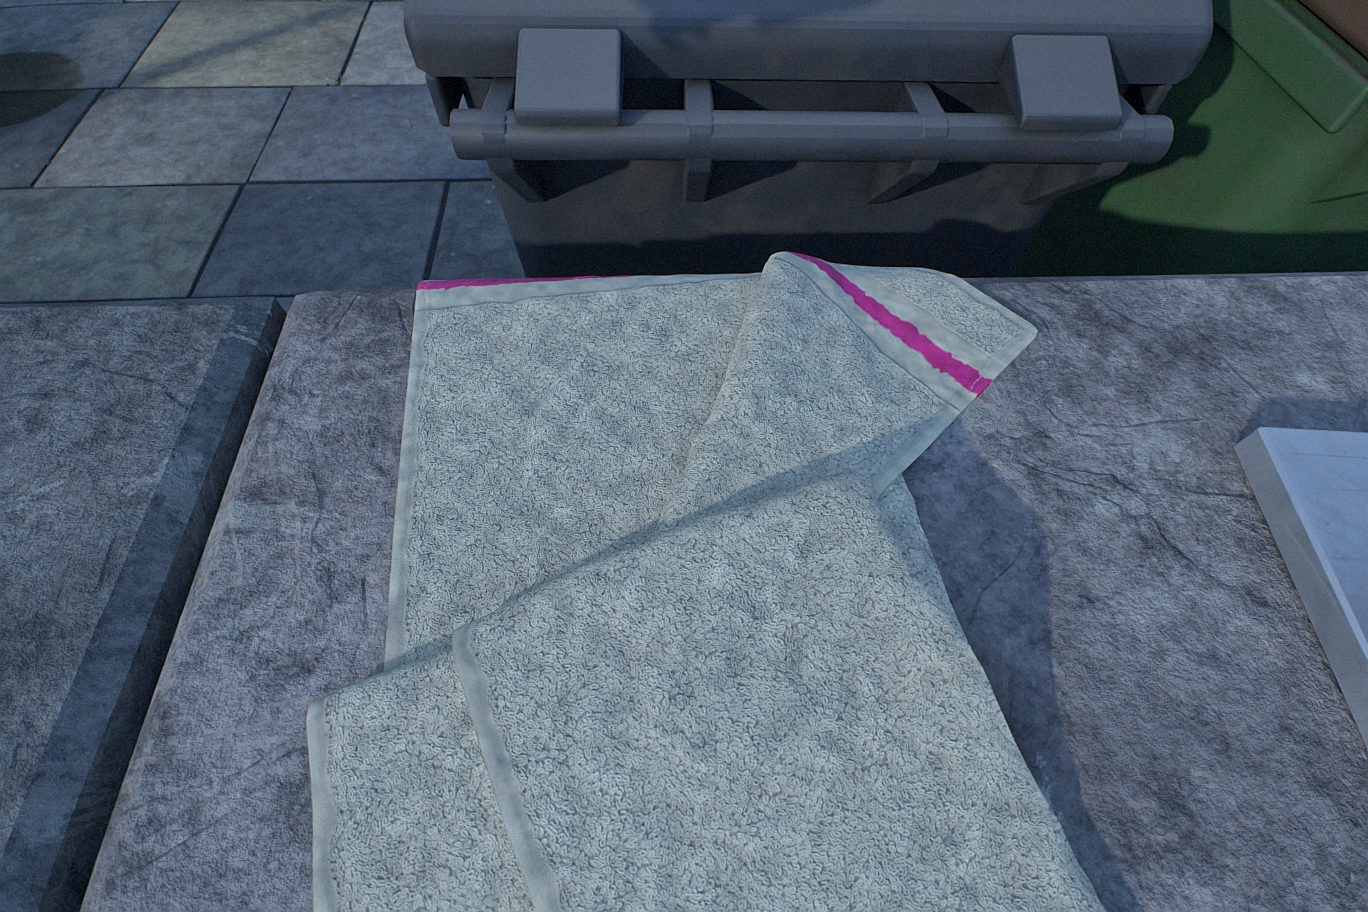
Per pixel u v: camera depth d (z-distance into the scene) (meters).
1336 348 0.340
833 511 0.240
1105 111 0.381
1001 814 0.209
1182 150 0.605
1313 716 0.241
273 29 2.286
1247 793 0.227
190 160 1.896
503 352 0.320
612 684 0.214
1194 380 0.326
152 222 1.754
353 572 0.263
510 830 0.196
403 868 0.199
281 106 2.051
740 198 0.503
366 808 0.209
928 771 0.211
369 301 0.342
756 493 0.269
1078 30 0.395
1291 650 0.254
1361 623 0.241
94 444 0.292
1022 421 0.311
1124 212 0.687
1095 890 0.211
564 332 0.327
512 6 0.382
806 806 0.205
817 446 0.284
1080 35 0.396
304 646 0.248
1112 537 0.279
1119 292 0.358
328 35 2.275
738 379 0.288
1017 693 0.243
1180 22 0.396
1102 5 0.395
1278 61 0.497
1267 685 0.247
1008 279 0.370
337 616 0.254
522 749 0.206
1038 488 0.292
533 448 0.291
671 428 0.298
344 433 0.297
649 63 0.401
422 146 1.959
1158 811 0.223
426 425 0.295
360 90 2.102
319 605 0.256
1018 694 0.243
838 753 0.209
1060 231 0.798
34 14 2.312
